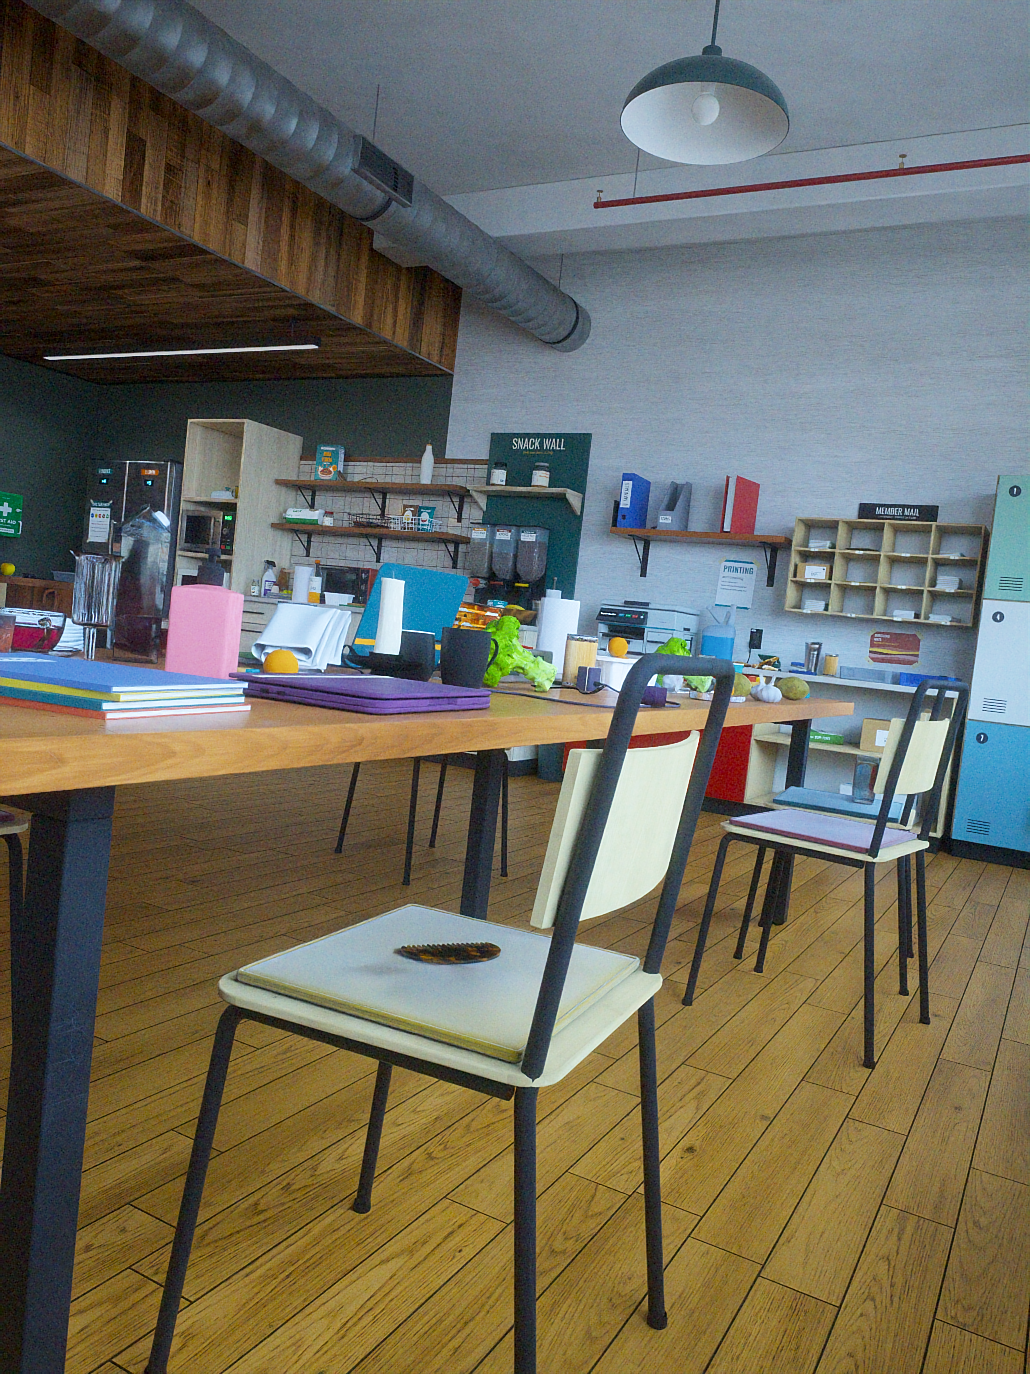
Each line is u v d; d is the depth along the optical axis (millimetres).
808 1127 1936
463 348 6943
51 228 4963
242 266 5219
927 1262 1533
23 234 5098
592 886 997
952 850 5064
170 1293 1123
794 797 3025
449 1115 1829
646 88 2824
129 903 2860
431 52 4381
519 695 1894
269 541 7414
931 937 3443
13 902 1729
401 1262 1397
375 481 7271
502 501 6774
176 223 4840
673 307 6240
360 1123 1766
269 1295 1301
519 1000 1108
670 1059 2185
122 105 4510
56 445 8362
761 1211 1624
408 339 6501
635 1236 1518
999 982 3010
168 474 7286
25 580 5693
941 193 4594
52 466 8353
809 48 4059
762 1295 1411
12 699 940
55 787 783
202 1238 1402
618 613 5876
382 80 4653
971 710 4970
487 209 5686
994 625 4923
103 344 7218
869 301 5700
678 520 6020
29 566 8282
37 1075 921
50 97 4214
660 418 6277
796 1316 1373
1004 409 5378
